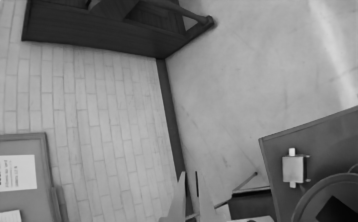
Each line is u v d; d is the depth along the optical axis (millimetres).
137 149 1437
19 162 911
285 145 414
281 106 1097
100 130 1291
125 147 1379
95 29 1162
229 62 1342
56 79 1166
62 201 1022
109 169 1265
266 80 1158
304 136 383
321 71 922
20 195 871
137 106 1526
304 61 986
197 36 1539
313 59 948
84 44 1287
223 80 1383
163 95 1717
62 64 1211
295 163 371
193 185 1609
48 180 986
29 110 1019
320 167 357
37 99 1063
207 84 1486
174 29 1461
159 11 1399
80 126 1208
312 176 369
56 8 891
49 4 866
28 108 1017
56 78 1167
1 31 965
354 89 803
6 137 886
